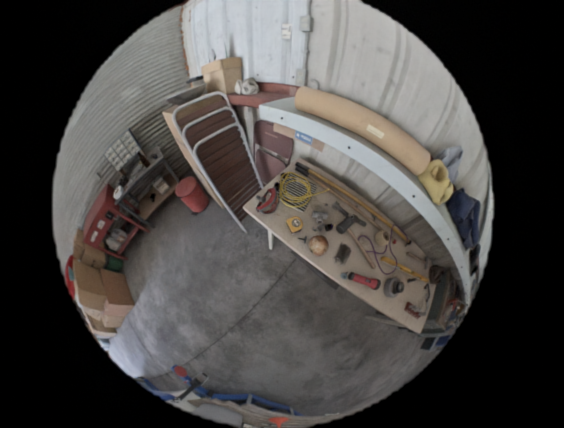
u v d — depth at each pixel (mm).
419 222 501
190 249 1281
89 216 459
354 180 765
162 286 1002
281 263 1248
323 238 552
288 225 608
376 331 723
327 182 774
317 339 804
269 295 1077
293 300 1049
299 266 1230
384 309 377
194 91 526
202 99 622
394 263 468
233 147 911
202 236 1372
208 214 1524
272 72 547
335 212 683
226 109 720
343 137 359
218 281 1126
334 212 682
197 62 690
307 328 883
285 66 487
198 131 679
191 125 607
